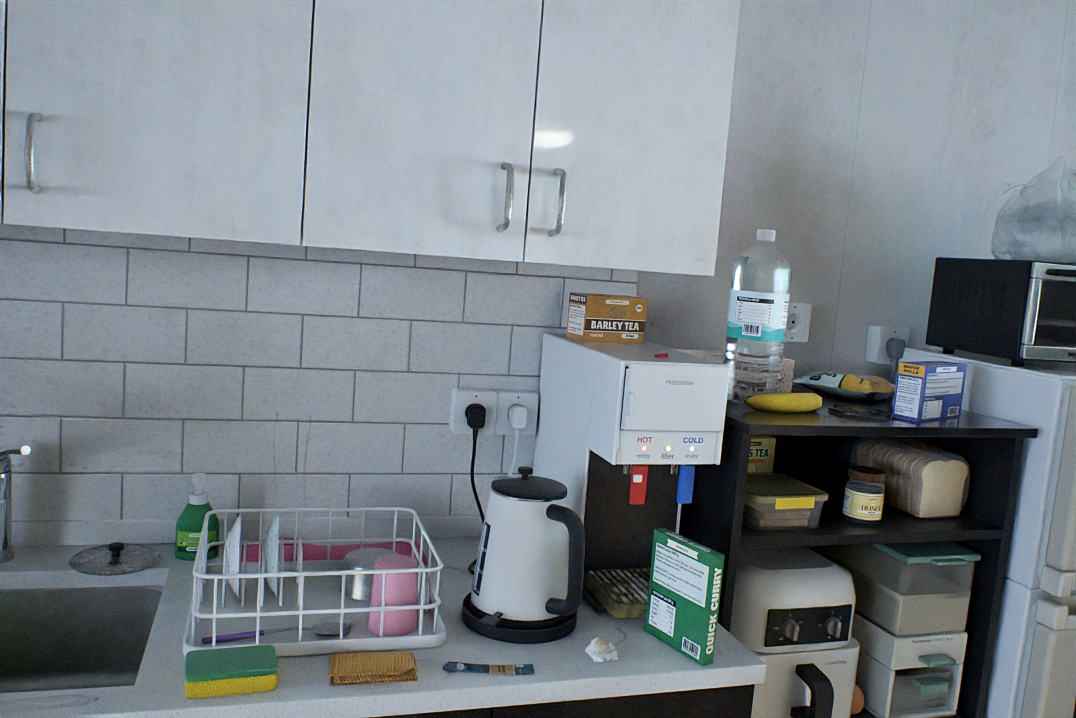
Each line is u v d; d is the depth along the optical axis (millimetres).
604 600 1372
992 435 1512
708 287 1816
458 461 1694
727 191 1801
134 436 1513
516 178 1329
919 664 1588
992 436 1513
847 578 1523
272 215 1231
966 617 1613
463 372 1674
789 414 1490
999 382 1656
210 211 1206
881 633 1601
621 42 1350
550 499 1268
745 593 1478
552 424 1618
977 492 1642
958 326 1764
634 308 1616
